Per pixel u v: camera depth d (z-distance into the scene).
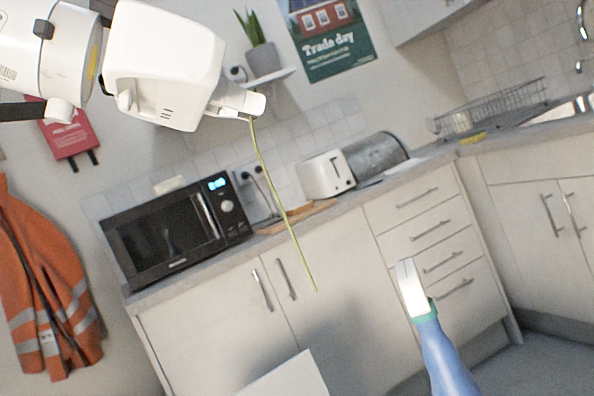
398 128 2.835
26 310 2.033
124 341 2.327
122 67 0.348
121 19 0.353
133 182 2.346
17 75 0.395
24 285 2.013
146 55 0.349
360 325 2.072
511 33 2.529
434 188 2.159
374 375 2.088
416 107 2.877
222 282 1.885
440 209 2.215
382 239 2.115
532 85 2.545
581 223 1.847
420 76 2.890
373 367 2.088
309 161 2.234
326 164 2.210
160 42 0.351
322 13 2.690
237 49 2.534
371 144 2.497
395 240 2.136
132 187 2.344
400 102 2.842
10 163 2.192
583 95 2.179
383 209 2.120
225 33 2.515
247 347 1.912
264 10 2.586
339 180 2.227
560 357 2.146
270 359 1.941
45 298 2.148
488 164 2.131
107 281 2.308
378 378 2.094
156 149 2.391
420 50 2.893
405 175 2.114
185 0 2.454
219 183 2.023
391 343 2.118
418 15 2.542
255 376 1.920
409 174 2.120
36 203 2.221
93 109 2.305
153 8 0.352
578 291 1.997
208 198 2.008
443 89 2.940
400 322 2.135
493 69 2.715
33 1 0.393
